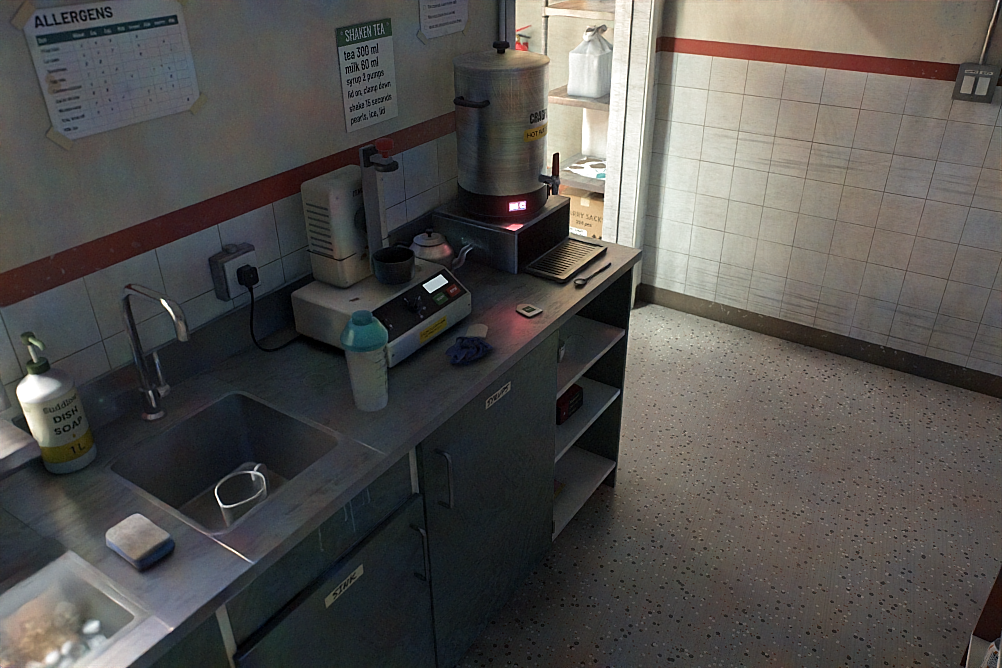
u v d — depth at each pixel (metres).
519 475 1.985
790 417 3.068
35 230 1.350
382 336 1.509
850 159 3.102
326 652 1.471
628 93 3.351
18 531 1.294
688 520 2.577
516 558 2.114
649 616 2.241
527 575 2.213
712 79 3.270
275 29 1.654
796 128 3.166
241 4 1.569
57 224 1.379
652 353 3.491
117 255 1.490
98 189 1.424
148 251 1.544
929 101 2.867
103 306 1.495
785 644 2.156
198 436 1.603
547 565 2.411
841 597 2.296
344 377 1.692
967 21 2.703
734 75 3.214
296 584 1.370
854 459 2.843
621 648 2.148
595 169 3.970
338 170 1.783
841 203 3.192
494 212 2.123
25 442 1.256
